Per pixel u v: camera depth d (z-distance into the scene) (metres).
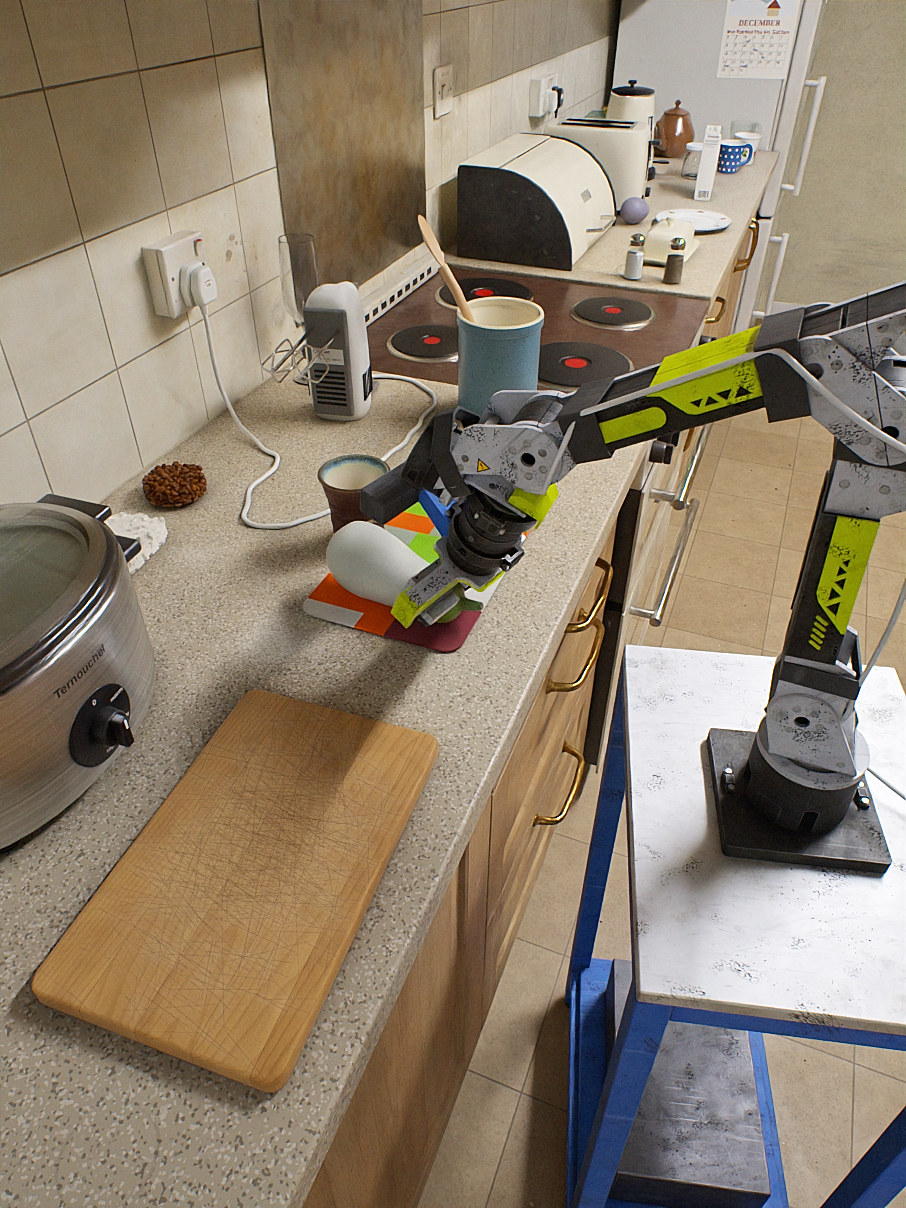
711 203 2.205
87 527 0.713
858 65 3.350
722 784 0.792
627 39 2.706
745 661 0.947
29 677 0.600
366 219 1.526
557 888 1.650
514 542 0.735
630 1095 0.770
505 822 1.048
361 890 0.614
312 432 1.207
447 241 1.905
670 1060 1.163
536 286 1.714
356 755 0.714
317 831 0.654
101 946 0.580
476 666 0.825
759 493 2.799
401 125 1.566
